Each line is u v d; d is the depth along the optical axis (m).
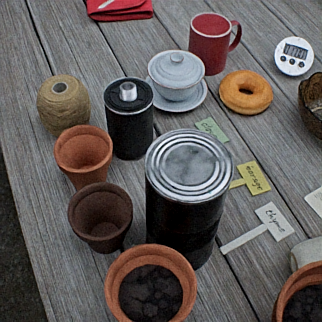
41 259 0.615
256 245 0.630
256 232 0.639
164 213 0.480
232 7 0.992
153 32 0.928
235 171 0.710
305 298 0.485
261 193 0.685
